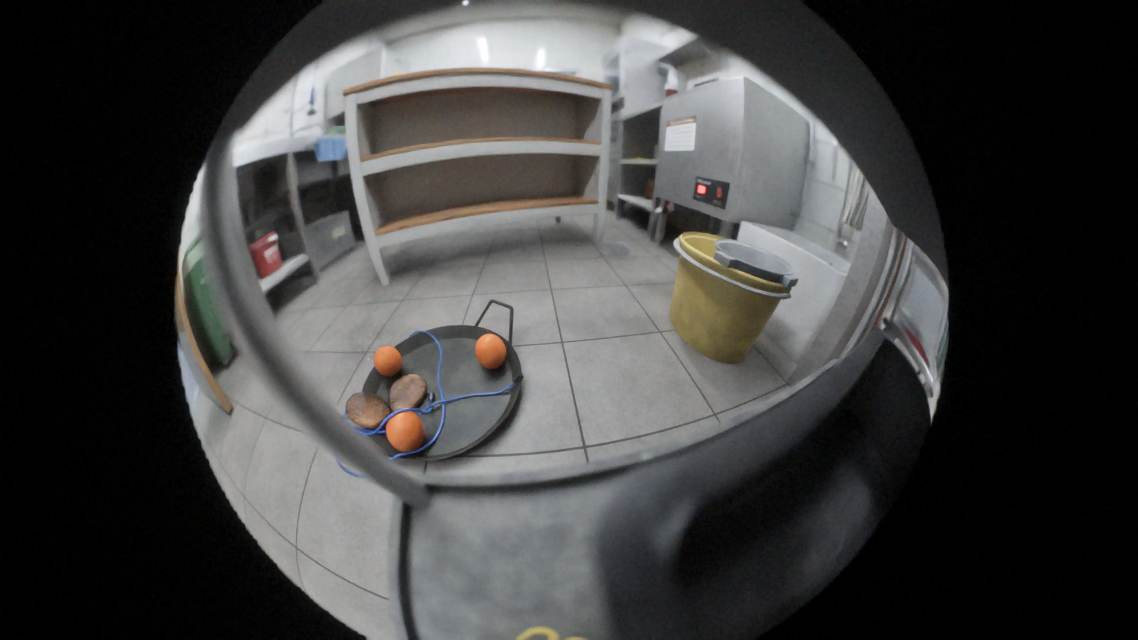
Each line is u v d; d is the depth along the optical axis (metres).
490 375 0.532
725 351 0.537
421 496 0.156
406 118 0.797
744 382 0.493
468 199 1.167
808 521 0.095
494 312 0.757
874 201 0.174
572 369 0.557
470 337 0.640
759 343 0.615
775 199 0.718
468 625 0.062
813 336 0.459
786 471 0.162
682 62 1.157
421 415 0.422
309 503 0.181
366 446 0.111
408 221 0.905
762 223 0.776
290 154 0.561
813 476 0.139
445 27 1.541
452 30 1.602
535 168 1.241
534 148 0.936
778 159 0.619
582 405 0.471
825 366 0.271
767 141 0.579
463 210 1.019
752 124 0.546
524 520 0.165
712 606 0.062
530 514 0.170
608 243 1.377
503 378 0.526
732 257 0.440
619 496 0.080
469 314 0.745
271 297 0.841
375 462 0.114
